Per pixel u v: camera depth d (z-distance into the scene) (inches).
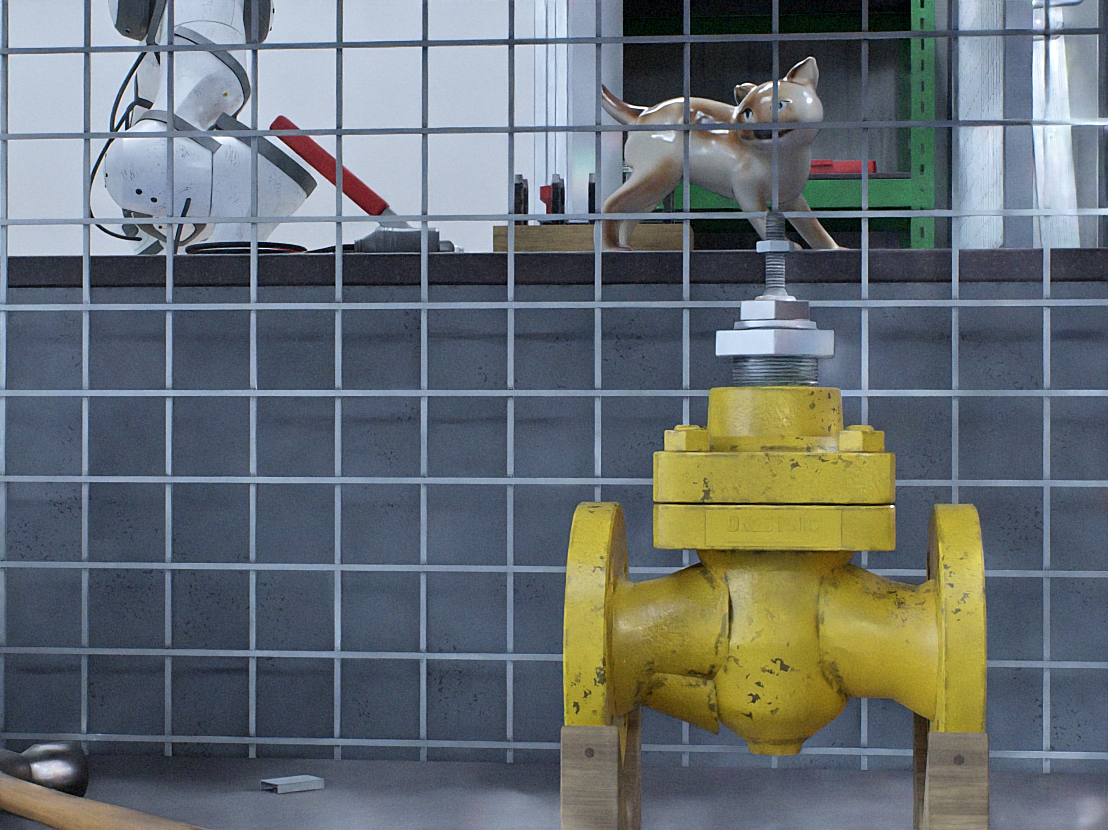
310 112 153.34
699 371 50.09
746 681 32.70
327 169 64.41
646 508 50.21
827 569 32.90
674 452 32.23
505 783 44.34
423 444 48.82
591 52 115.06
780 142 52.73
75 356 51.79
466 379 50.71
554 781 44.61
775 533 32.00
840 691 33.06
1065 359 49.15
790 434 32.77
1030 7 123.63
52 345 51.85
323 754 51.03
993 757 49.27
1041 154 154.83
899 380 49.57
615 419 50.30
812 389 32.92
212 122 109.50
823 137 175.76
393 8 152.95
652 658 33.12
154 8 112.48
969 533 32.21
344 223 153.10
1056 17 154.78
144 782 44.37
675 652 33.03
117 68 154.41
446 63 152.64
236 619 51.29
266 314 51.26
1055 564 49.14
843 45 175.63
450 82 152.61
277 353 51.23
